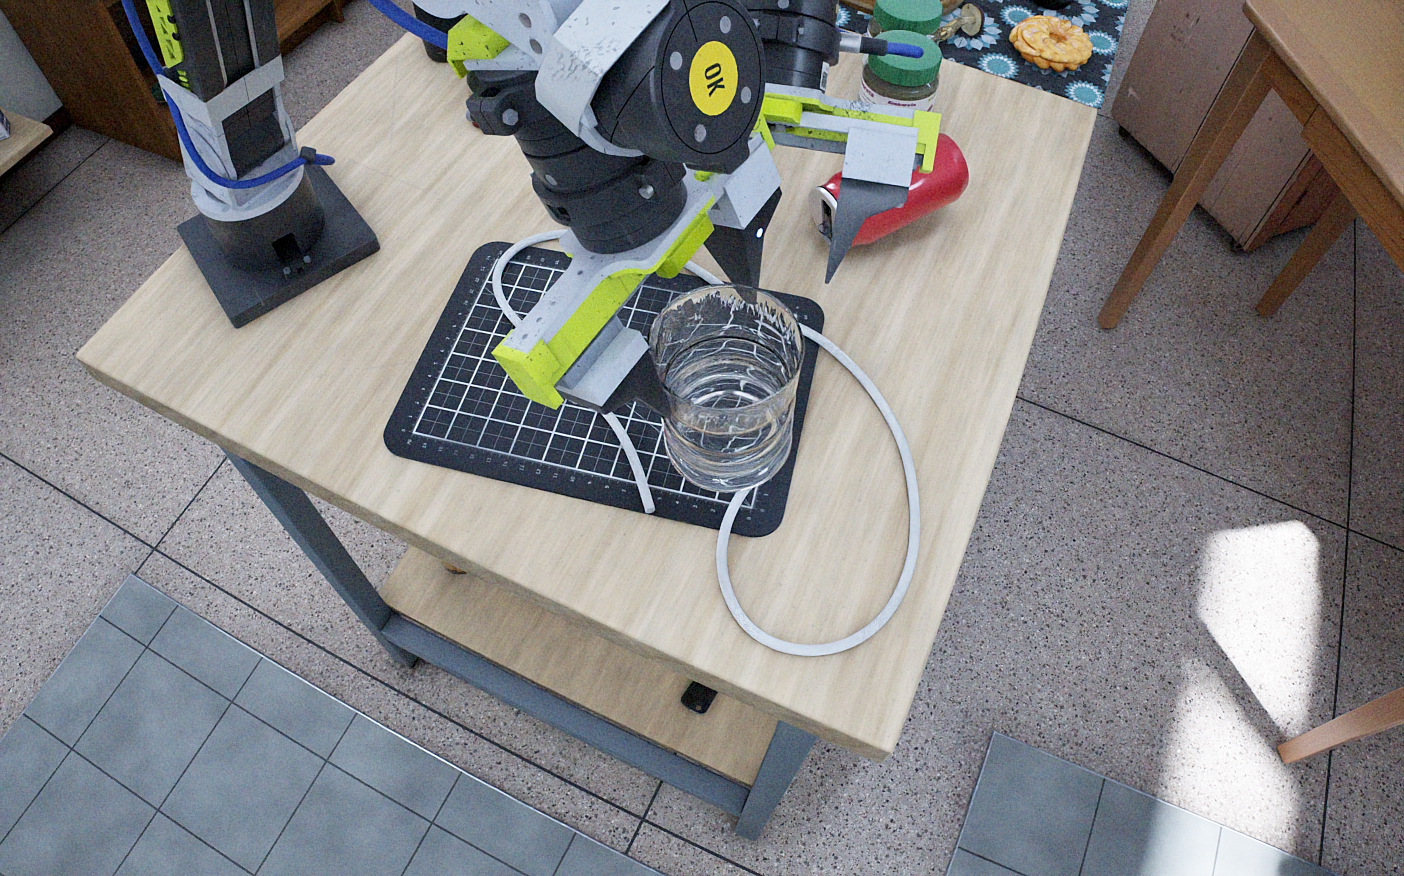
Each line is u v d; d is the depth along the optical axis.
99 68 1.924
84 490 1.608
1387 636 1.452
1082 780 1.331
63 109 2.168
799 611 0.592
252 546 1.550
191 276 0.754
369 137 0.850
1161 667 1.431
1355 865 1.252
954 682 1.425
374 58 2.327
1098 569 1.530
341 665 1.436
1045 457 1.654
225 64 0.551
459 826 1.299
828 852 1.285
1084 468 1.641
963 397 0.684
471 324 0.718
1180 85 1.901
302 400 0.682
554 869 1.268
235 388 0.688
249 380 0.692
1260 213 1.831
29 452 1.653
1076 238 1.965
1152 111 2.007
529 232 0.777
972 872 1.262
